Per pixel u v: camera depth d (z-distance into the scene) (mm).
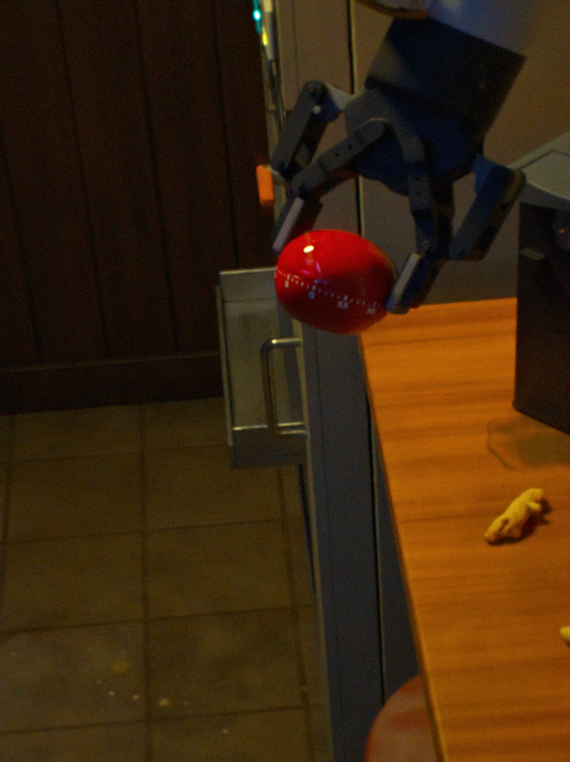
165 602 2692
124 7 2689
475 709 1236
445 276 1802
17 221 2893
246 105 2794
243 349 2252
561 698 1239
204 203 2889
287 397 2166
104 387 3069
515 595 1324
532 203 1341
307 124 1100
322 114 1100
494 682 1255
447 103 1041
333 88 1105
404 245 1779
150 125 2809
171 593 2707
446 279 1804
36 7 2681
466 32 1031
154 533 2820
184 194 2878
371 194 1743
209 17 2706
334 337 1839
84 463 2971
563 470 1436
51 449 3007
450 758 1202
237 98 2786
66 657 2611
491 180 1048
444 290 1812
